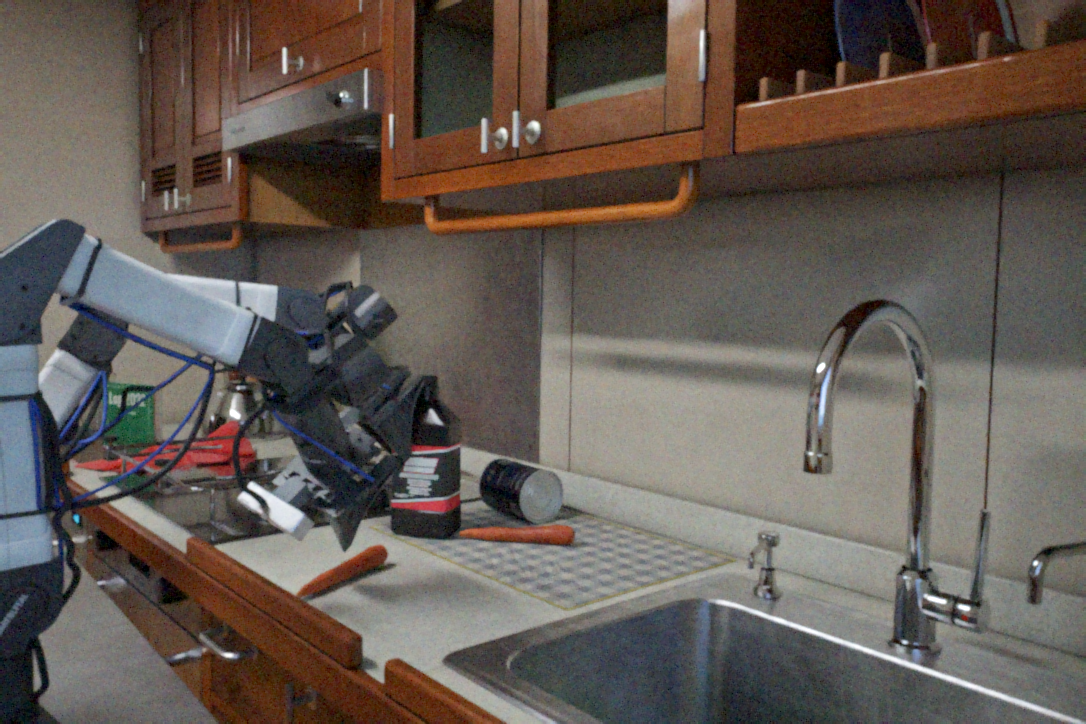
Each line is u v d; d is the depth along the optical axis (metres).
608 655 0.985
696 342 1.312
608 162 1.017
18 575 0.790
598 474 1.478
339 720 0.951
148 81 2.226
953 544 1.034
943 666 0.885
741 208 1.244
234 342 0.891
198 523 1.358
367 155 1.828
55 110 2.169
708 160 0.923
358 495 1.005
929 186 1.042
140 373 2.331
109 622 1.065
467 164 1.223
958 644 0.939
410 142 1.329
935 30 0.830
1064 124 0.710
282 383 0.917
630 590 1.098
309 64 1.568
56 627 1.048
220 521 1.371
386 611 1.014
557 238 1.538
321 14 1.535
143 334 2.330
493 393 1.682
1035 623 0.954
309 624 0.907
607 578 1.143
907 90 0.749
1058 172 0.939
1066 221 0.934
